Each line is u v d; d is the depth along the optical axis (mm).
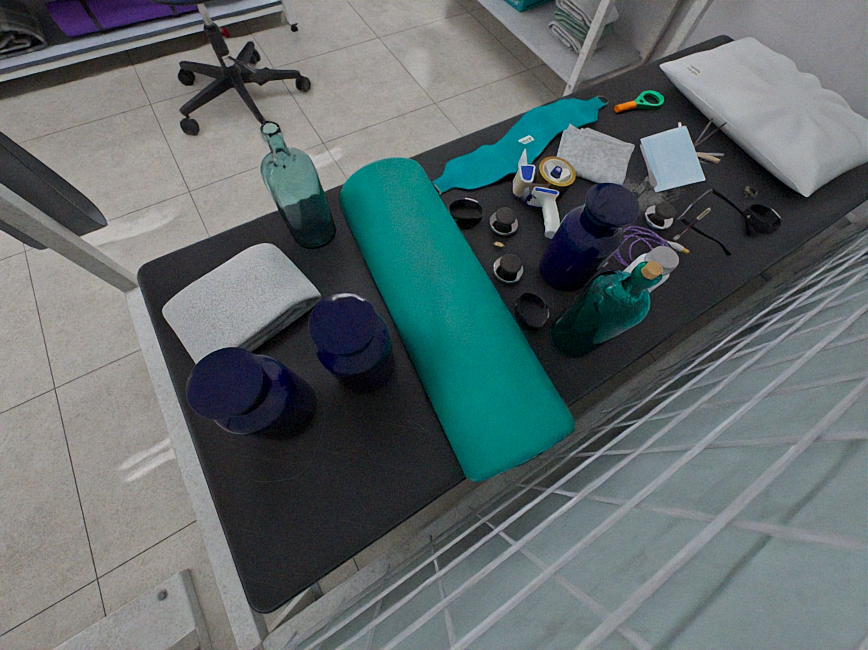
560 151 833
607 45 1547
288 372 467
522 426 489
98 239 1310
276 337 622
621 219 517
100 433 1053
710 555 300
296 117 1620
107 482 1004
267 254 635
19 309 1187
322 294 661
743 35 1256
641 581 322
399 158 679
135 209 1372
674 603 276
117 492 996
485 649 369
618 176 793
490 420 496
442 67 1825
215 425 560
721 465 424
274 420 440
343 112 1651
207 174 1460
